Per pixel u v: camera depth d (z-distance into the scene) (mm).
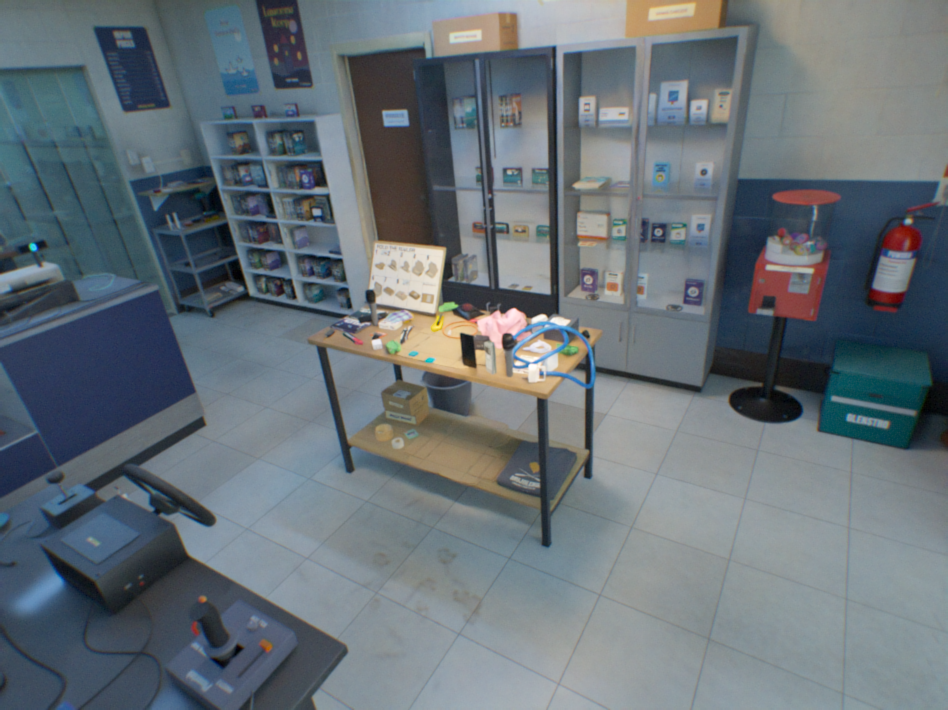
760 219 3048
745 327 3344
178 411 3337
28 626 1395
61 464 2851
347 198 4372
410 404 2937
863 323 3019
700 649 1978
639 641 2021
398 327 2641
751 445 2930
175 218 4932
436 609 2205
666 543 2403
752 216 3062
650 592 2196
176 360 3266
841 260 2942
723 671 1905
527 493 2465
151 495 1575
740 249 3166
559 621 2116
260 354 4372
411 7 3529
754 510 2530
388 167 4257
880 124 2623
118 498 1605
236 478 3033
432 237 4337
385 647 2080
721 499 2606
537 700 1867
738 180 3019
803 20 2600
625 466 2861
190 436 3432
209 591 1440
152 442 3236
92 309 2835
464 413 3318
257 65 4376
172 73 4857
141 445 3185
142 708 1187
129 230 5703
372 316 2653
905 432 2774
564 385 3602
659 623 2077
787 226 2997
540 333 2459
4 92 6454
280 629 1265
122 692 1222
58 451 2828
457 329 2567
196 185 4915
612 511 2592
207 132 4683
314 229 4839
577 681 1912
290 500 2840
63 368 2778
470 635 2095
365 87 4049
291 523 2694
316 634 1304
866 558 2261
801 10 2589
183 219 5164
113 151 4640
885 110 2592
